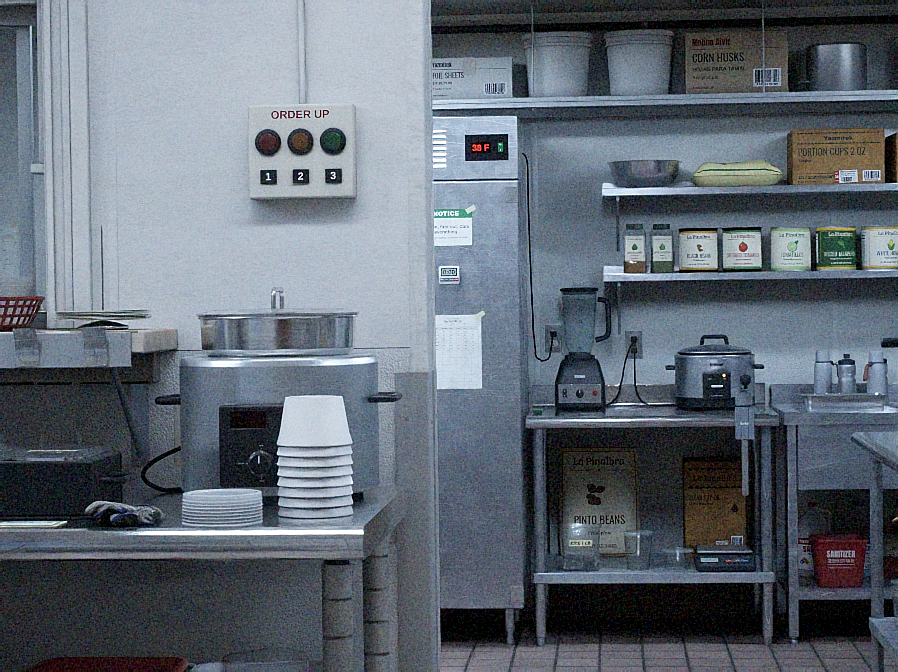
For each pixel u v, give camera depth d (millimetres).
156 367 3362
